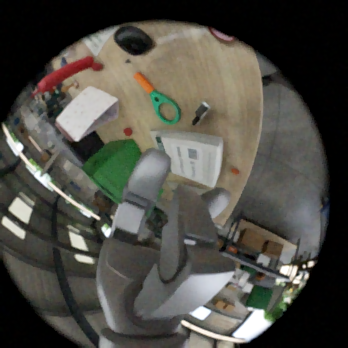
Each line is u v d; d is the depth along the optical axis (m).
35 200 2.634
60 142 0.562
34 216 2.047
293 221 0.645
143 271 0.061
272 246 1.041
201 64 0.067
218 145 0.156
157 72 0.112
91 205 6.277
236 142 0.154
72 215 5.282
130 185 0.069
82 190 5.424
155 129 0.264
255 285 0.788
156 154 0.056
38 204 2.736
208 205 0.074
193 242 0.092
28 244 1.051
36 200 2.719
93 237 5.636
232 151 0.176
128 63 0.101
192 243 0.092
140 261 0.067
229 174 0.229
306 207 0.360
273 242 1.068
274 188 0.760
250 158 0.154
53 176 3.752
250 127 0.110
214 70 0.067
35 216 2.111
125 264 0.060
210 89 0.102
